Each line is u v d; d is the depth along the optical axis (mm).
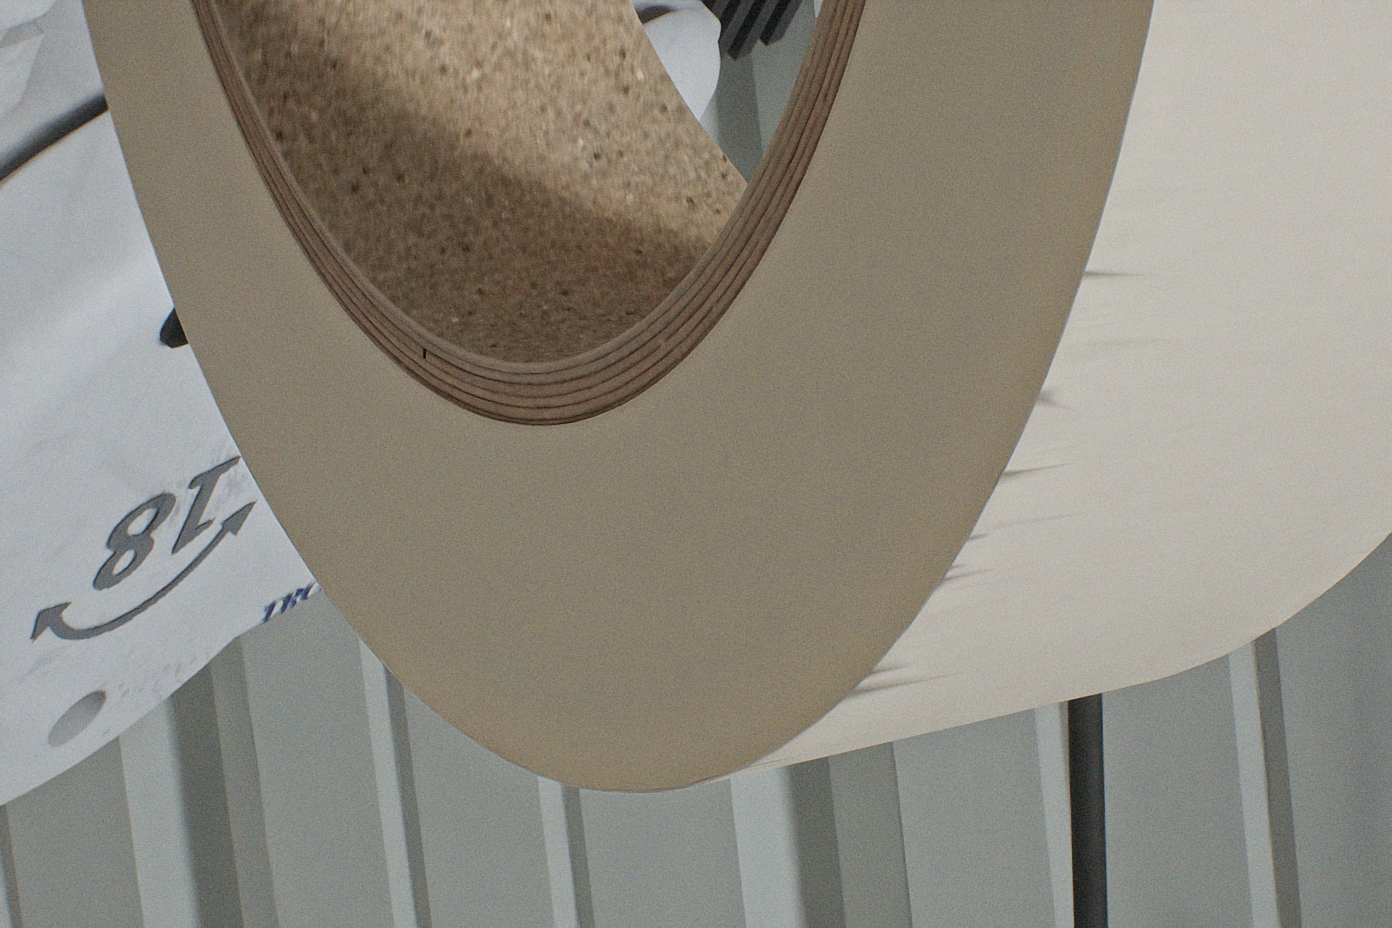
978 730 840
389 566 172
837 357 132
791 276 134
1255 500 133
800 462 135
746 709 142
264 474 185
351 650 925
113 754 968
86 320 286
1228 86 115
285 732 939
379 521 172
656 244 176
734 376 139
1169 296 120
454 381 162
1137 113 113
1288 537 137
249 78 180
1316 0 115
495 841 911
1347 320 126
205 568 337
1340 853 800
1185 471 129
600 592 152
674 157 184
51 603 315
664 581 147
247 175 181
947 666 136
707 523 143
